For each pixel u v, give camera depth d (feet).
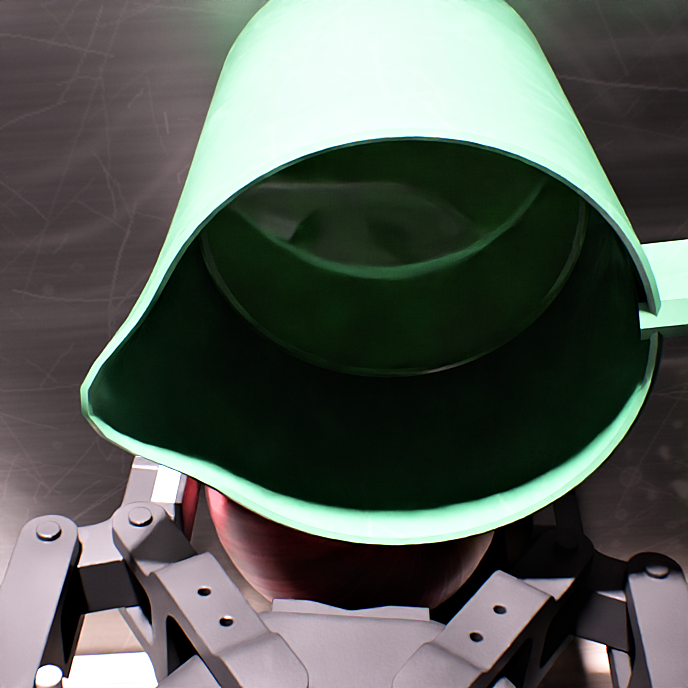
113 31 0.920
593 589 0.831
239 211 0.831
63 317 1.074
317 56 0.729
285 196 0.824
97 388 0.716
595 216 0.808
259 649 0.714
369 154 0.806
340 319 0.883
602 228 0.790
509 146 0.623
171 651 0.799
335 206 0.829
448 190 0.822
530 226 0.838
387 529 0.792
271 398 0.850
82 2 0.907
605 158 0.985
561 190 0.822
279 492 0.788
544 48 0.930
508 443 0.822
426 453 0.845
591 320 0.808
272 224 0.837
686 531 1.232
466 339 0.894
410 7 0.781
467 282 0.865
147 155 0.982
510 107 0.670
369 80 0.676
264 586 0.957
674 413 1.141
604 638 0.847
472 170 0.813
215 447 0.775
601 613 0.837
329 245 0.847
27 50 0.928
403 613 0.789
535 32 0.922
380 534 0.788
